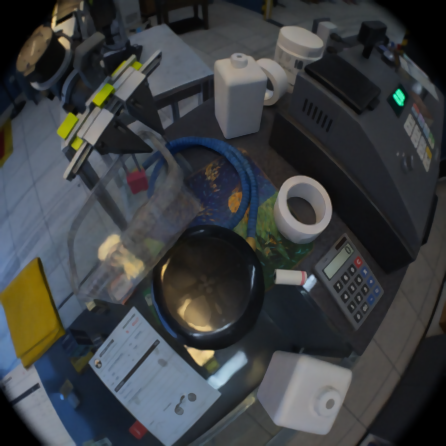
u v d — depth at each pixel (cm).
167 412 34.5
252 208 45.7
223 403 68.9
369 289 40.5
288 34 47.6
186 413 34.6
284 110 43.5
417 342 116.5
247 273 35.0
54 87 23.8
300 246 45.0
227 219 46.7
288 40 47.0
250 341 76.4
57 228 145.4
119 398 34.9
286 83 51.7
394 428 72.7
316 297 41.9
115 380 36.1
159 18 214.2
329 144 39.4
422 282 131.9
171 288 34.1
